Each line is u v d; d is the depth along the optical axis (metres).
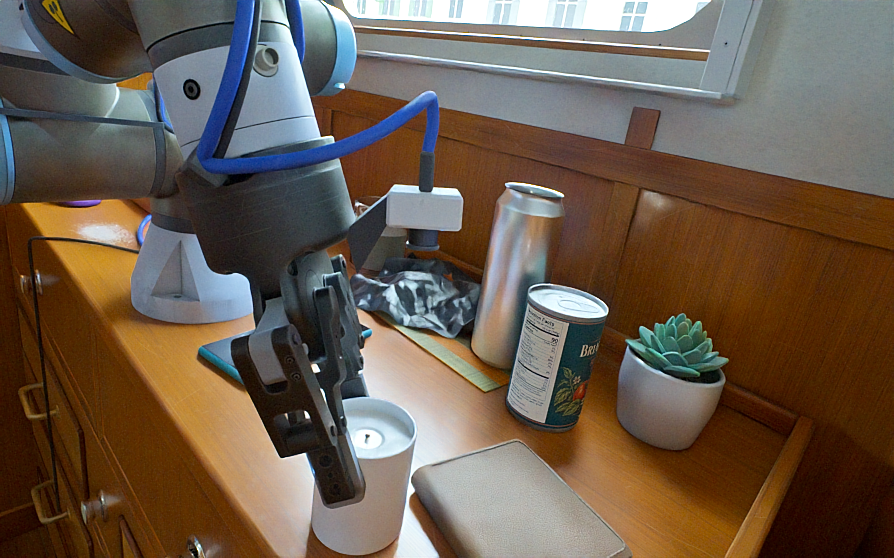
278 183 0.214
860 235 0.433
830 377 0.469
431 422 0.403
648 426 0.416
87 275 0.541
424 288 0.597
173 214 0.466
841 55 0.435
